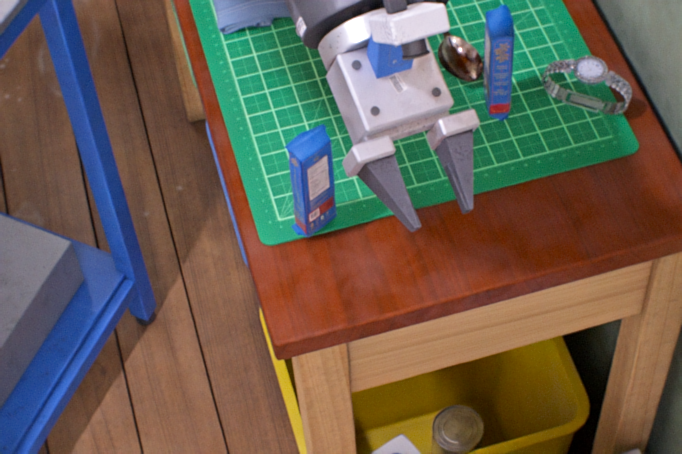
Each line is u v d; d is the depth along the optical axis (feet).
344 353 3.960
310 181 3.759
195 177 7.931
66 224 7.775
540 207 4.000
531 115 4.198
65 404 6.657
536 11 4.462
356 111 2.779
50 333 6.758
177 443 6.917
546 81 4.215
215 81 4.344
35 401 6.530
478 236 3.949
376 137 2.796
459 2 4.501
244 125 4.229
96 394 7.106
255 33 4.460
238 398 7.057
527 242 3.928
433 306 3.831
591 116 4.185
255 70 4.363
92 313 6.818
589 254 3.893
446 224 3.980
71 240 7.150
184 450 6.892
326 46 2.817
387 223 3.992
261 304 3.858
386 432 6.768
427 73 2.814
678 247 3.956
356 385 4.190
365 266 3.907
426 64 2.819
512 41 3.921
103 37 8.647
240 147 4.177
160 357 7.225
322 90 4.298
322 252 3.943
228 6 4.476
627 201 3.997
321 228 3.983
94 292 6.893
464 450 6.288
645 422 4.931
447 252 3.922
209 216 7.760
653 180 4.039
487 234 3.952
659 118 4.378
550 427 5.835
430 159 4.114
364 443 6.738
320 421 4.238
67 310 6.835
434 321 4.022
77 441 6.945
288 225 3.995
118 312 6.913
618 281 4.141
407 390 6.586
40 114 8.285
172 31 7.551
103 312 6.874
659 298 4.230
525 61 4.332
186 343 7.270
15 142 8.162
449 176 2.835
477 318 4.077
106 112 8.265
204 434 6.942
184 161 8.006
